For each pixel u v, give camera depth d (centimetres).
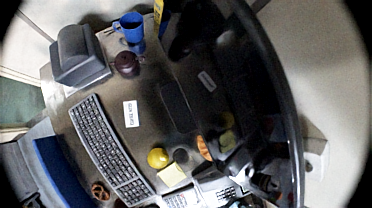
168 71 42.5
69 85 31.1
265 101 11.1
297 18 12.3
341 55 8.5
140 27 33.3
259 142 13.9
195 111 29.8
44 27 24.9
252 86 12.0
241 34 10.3
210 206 39.4
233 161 22.2
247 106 13.8
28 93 77.7
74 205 24.2
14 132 54.7
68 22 31.7
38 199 65.4
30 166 69.9
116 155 33.9
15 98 70.3
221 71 15.6
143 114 39.3
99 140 33.1
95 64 31.0
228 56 13.3
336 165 12.3
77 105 32.7
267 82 10.1
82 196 30.3
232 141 19.9
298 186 9.4
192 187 39.3
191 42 18.7
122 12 45.2
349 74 8.2
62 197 21.9
